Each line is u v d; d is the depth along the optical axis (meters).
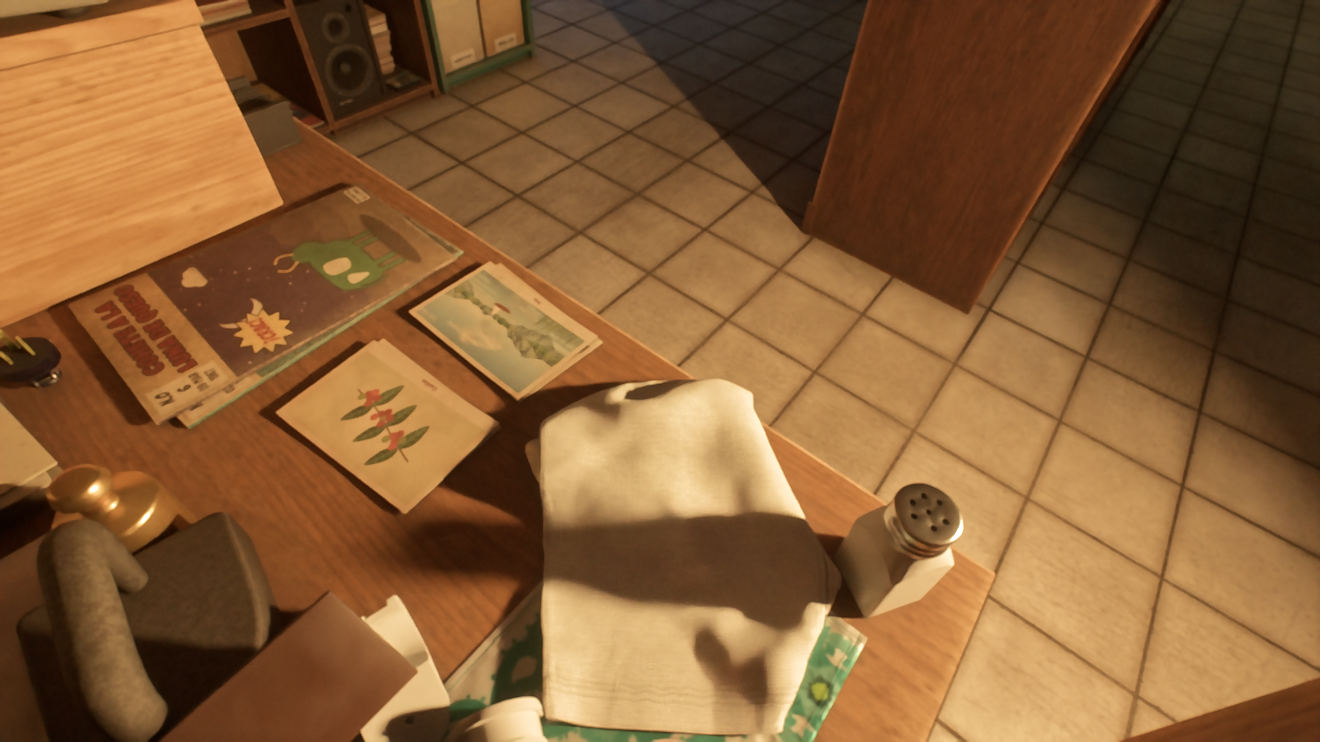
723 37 3.035
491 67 2.637
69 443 0.458
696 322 1.739
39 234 0.512
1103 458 1.521
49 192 0.504
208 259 0.586
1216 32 3.479
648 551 0.426
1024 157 1.497
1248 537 1.405
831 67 2.890
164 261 0.589
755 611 0.400
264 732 0.300
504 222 1.978
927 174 1.672
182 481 0.444
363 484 0.451
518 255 1.878
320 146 0.732
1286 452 1.571
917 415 1.573
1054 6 1.302
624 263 1.884
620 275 1.847
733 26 3.133
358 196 0.664
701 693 0.372
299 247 0.605
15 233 0.501
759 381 1.614
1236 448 1.568
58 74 0.475
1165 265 2.051
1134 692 1.173
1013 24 1.363
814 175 2.272
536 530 0.436
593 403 0.483
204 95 0.552
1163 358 1.764
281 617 0.384
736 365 1.645
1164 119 2.750
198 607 0.354
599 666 0.378
